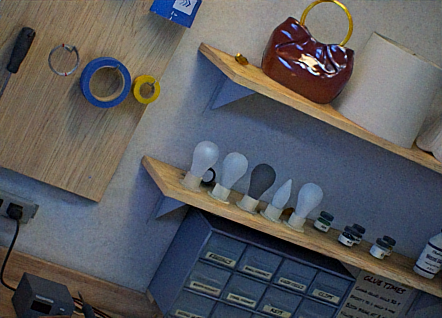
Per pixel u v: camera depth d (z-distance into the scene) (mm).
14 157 2600
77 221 2749
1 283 2673
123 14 2561
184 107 2731
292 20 2655
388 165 2986
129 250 2825
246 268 2772
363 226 3032
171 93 2707
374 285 3115
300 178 2911
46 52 2534
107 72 2600
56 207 2717
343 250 2821
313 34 2773
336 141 2906
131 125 2668
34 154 2614
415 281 2900
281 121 2832
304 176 2913
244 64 2623
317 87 2634
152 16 2586
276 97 2526
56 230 2739
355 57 2835
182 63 2688
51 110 2588
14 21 2483
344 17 2784
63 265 2780
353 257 2807
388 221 3053
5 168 2637
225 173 2668
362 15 2798
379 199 3017
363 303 3125
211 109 2745
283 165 2881
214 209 2626
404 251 3109
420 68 2642
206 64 2709
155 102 2702
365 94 2669
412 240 3104
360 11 2792
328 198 2962
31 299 2515
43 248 2745
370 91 2664
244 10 2690
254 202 2715
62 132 2617
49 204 2708
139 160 2744
